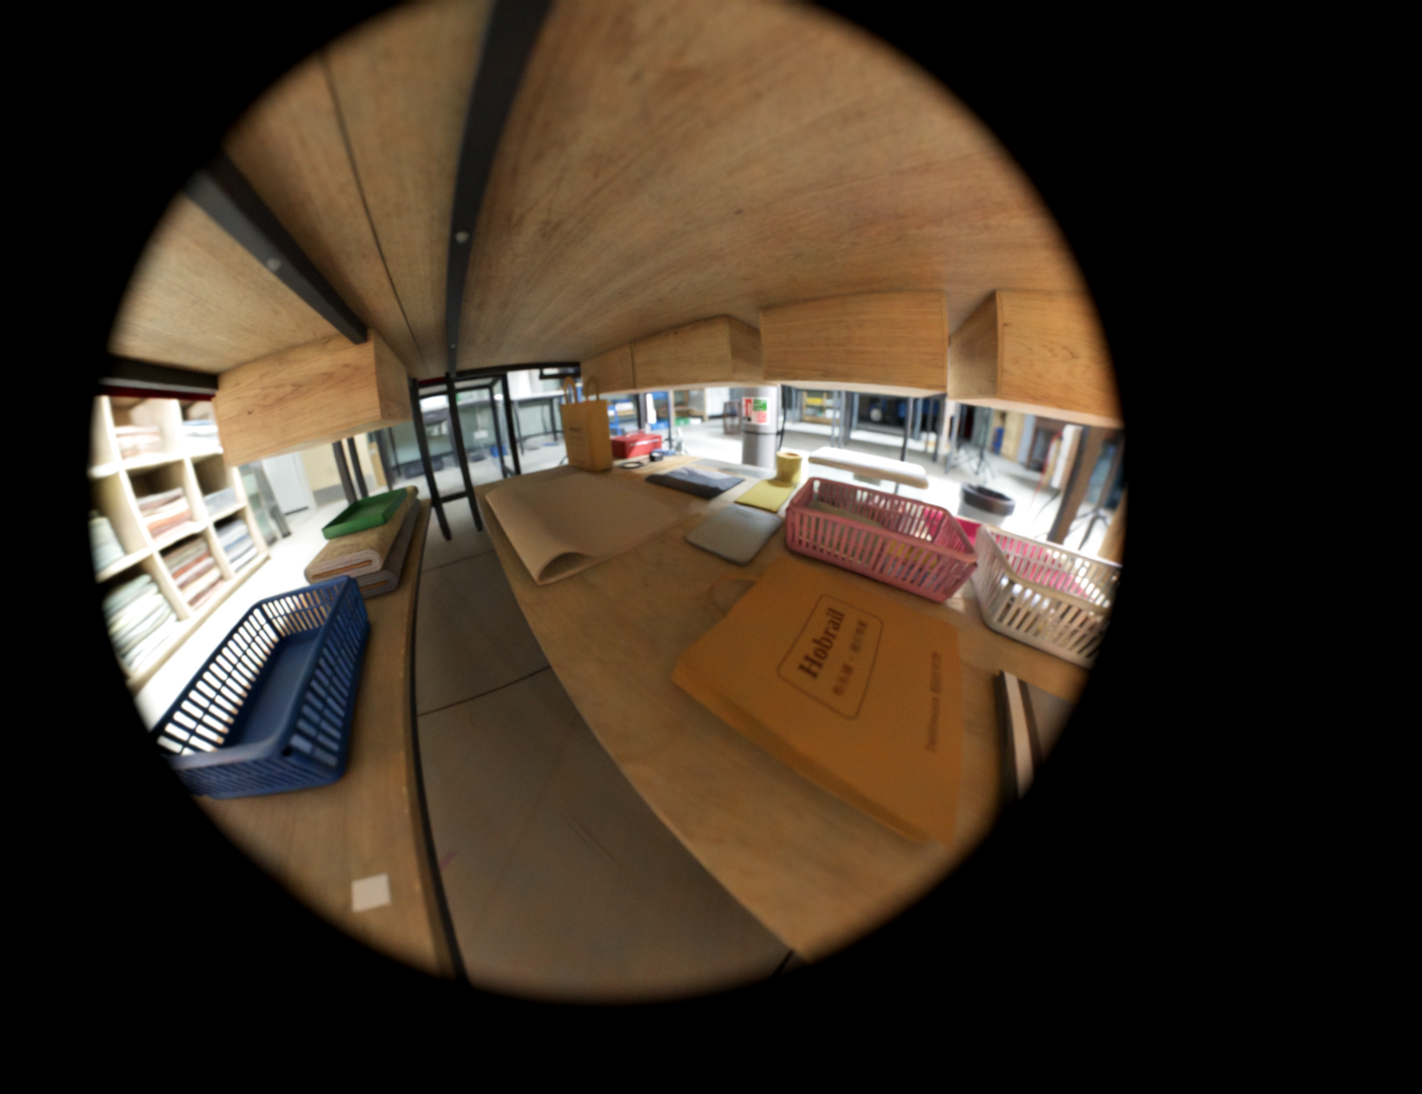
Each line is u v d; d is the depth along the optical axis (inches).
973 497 12.72
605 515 25.75
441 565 33.01
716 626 10.00
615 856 4.77
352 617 9.15
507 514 25.26
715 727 6.52
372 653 9.20
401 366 22.21
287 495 59.43
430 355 23.58
